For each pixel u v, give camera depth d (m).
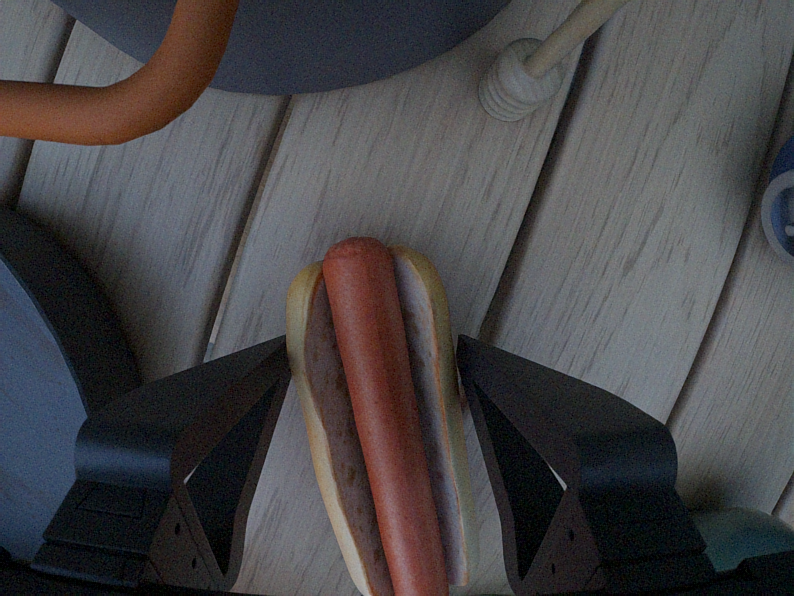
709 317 0.158
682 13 0.139
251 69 0.111
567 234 0.151
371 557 0.136
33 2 0.131
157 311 0.151
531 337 0.156
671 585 0.055
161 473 0.068
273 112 0.143
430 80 0.142
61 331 0.116
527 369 0.106
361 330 0.113
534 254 0.152
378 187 0.147
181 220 0.146
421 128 0.144
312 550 0.167
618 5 0.072
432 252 0.151
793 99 0.146
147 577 0.058
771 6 0.139
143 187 0.144
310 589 0.170
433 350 0.122
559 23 0.139
